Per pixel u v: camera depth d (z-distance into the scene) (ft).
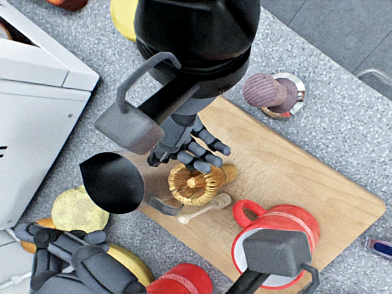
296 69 1.296
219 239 1.534
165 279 1.547
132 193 1.473
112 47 1.555
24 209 1.953
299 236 0.457
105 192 1.363
